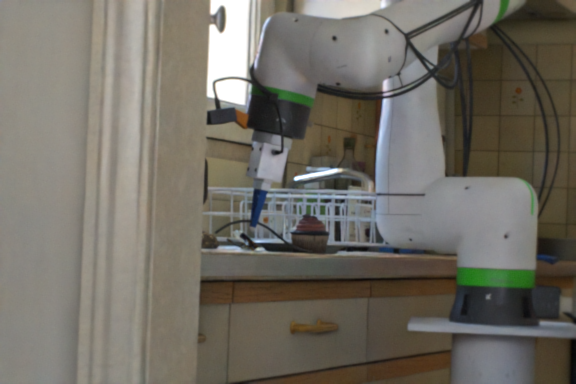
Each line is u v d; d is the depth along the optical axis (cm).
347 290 273.4
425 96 287.9
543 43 489.1
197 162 186.8
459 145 497.1
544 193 486.1
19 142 184.6
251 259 229.6
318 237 264.3
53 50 183.4
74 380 180.5
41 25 184.2
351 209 407.8
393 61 247.1
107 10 177.8
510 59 492.0
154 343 178.0
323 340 264.8
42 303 182.5
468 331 266.3
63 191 182.1
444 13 259.2
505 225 274.2
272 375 245.6
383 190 288.9
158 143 177.8
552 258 388.4
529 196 276.3
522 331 265.5
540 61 488.3
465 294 277.0
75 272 181.0
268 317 243.7
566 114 484.5
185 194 184.2
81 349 176.6
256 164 253.7
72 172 181.7
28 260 183.5
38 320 182.6
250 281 236.4
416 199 285.1
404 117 287.1
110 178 177.3
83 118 181.5
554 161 485.3
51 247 182.4
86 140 181.2
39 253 183.0
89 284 176.6
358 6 392.5
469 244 276.6
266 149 252.3
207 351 224.4
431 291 316.3
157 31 177.8
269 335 244.2
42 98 183.7
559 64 486.0
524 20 491.7
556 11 472.9
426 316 315.0
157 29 177.7
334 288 267.7
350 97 257.1
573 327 276.9
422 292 311.0
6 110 185.5
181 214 183.4
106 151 177.3
